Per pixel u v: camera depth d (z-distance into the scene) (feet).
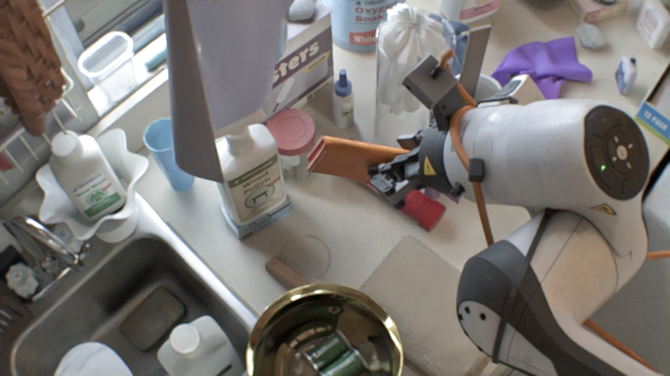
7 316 3.021
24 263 3.279
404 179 2.316
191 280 3.509
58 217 3.012
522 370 1.616
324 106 3.748
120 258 3.425
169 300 3.643
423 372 3.012
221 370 3.097
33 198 3.184
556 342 1.472
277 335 2.999
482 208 1.821
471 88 3.423
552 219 1.674
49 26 2.650
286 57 3.285
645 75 3.839
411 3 4.105
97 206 3.094
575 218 1.652
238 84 1.939
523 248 1.613
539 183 1.595
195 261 3.323
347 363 2.960
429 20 2.839
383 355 2.959
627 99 3.752
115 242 3.376
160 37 3.579
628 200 1.488
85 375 2.122
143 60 3.423
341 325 3.100
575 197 1.532
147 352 3.607
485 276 1.587
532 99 1.980
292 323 3.038
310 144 3.217
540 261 1.573
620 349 1.742
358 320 3.029
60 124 2.533
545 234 1.633
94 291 3.416
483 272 1.598
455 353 2.991
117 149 3.186
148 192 3.520
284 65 3.322
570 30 4.003
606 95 3.765
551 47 3.900
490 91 3.435
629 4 4.126
